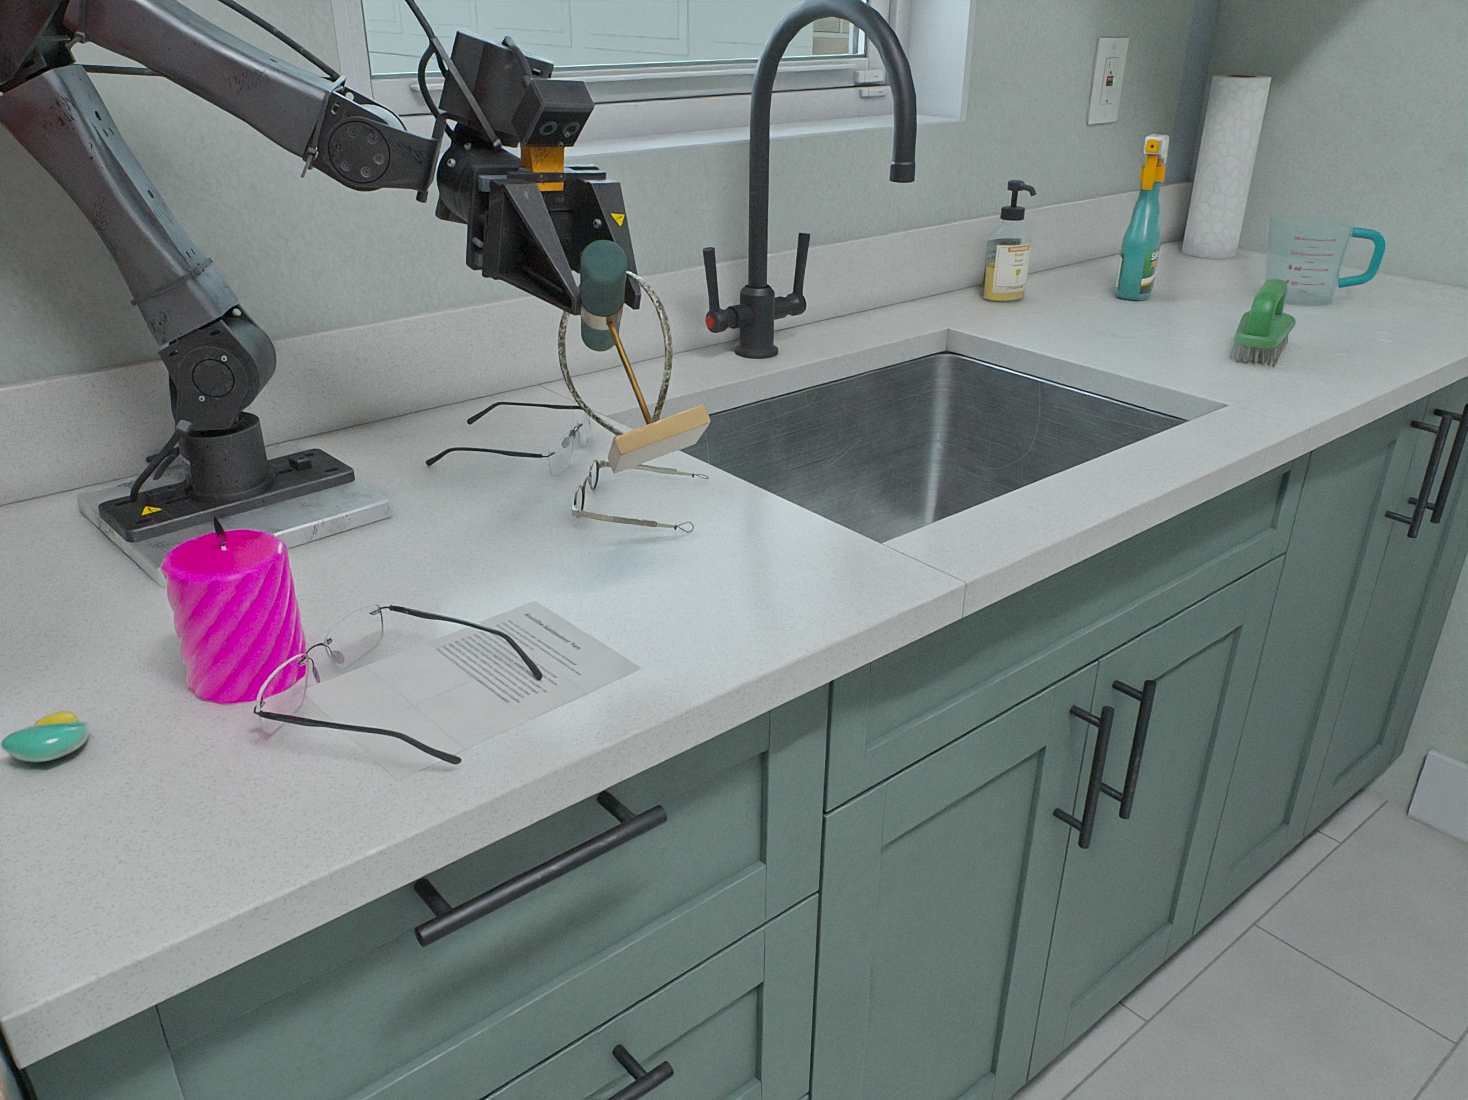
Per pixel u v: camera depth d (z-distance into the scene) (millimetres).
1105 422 1380
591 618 822
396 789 647
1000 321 1558
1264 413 1230
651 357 1387
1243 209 1904
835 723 890
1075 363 1392
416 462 1086
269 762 668
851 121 1574
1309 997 1685
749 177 1323
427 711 715
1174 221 2034
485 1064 767
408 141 832
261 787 647
